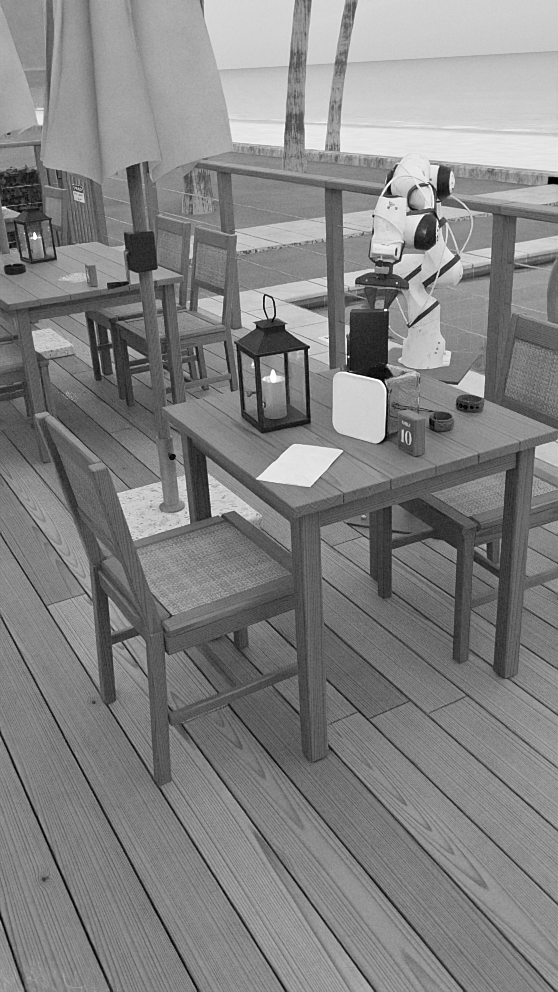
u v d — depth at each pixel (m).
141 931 1.833
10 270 4.259
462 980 1.701
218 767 2.252
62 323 6.391
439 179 2.791
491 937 1.780
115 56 2.617
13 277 4.211
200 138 2.794
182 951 1.787
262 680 2.243
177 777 2.227
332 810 2.103
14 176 8.923
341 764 2.239
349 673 2.571
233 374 4.517
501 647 2.476
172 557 2.322
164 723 2.135
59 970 1.762
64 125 2.704
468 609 2.515
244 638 2.691
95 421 4.552
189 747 2.324
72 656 2.714
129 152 2.703
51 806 2.160
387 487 1.985
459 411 2.334
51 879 1.963
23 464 4.087
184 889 1.922
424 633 2.731
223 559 2.300
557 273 3.215
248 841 2.032
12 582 3.132
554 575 2.643
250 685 2.227
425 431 2.221
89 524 2.174
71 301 3.887
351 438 2.204
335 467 2.052
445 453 2.092
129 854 2.015
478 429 2.216
